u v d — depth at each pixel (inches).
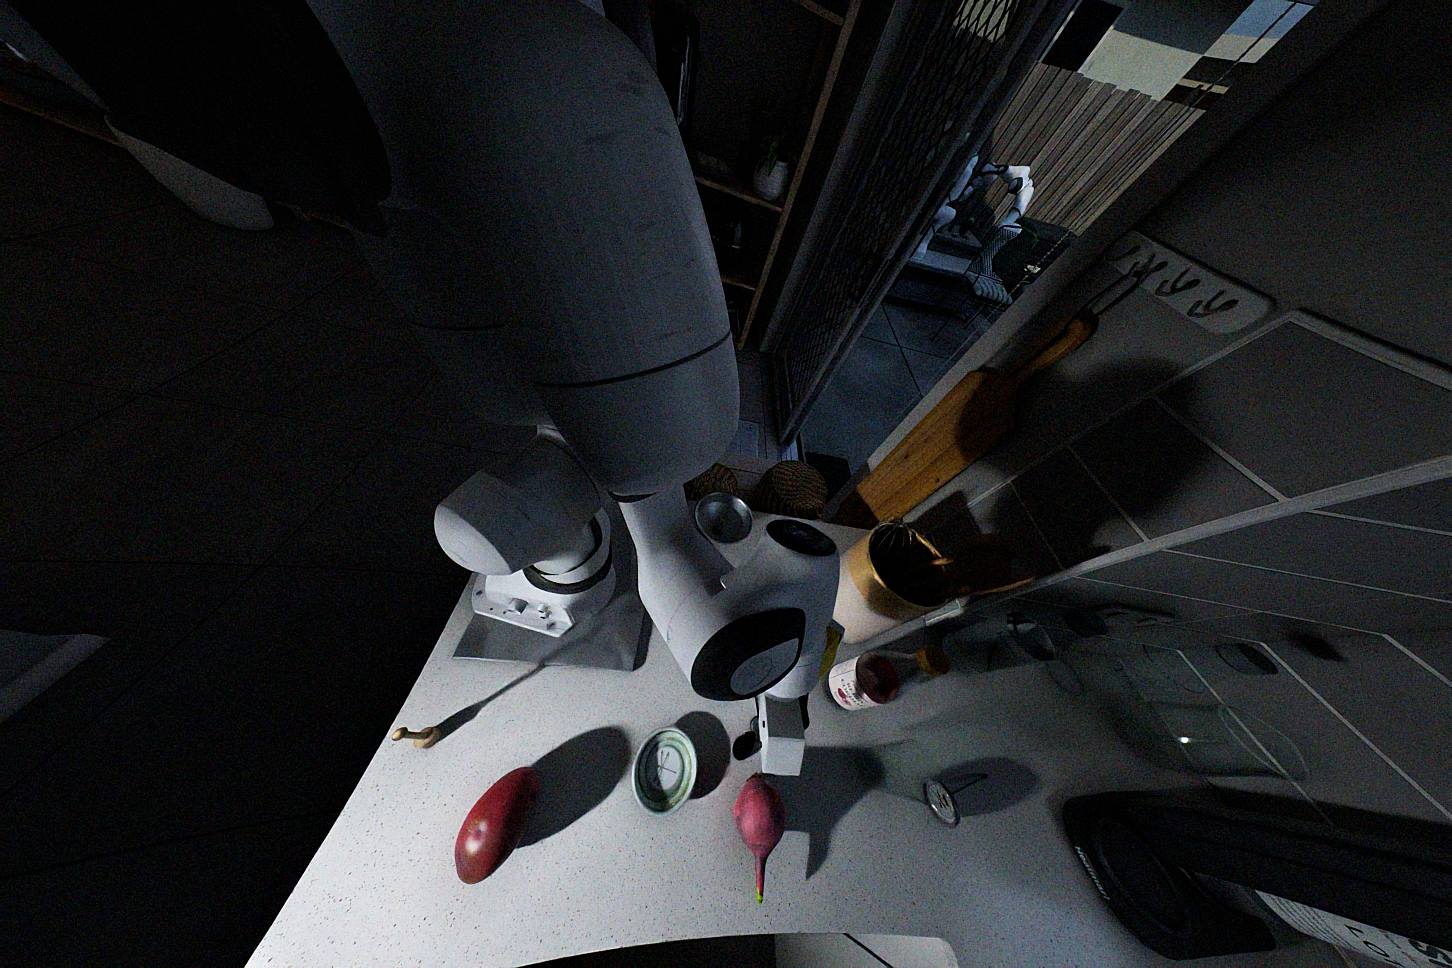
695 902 20.91
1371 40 20.92
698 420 7.36
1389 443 17.10
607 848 21.02
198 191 81.23
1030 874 26.06
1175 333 22.78
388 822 19.95
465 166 5.36
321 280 84.58
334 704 47.68
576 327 5.97
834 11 69.72
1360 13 21.12
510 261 5.72
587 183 5.26
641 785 22.26
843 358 74.85
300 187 6.24
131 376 64.41
